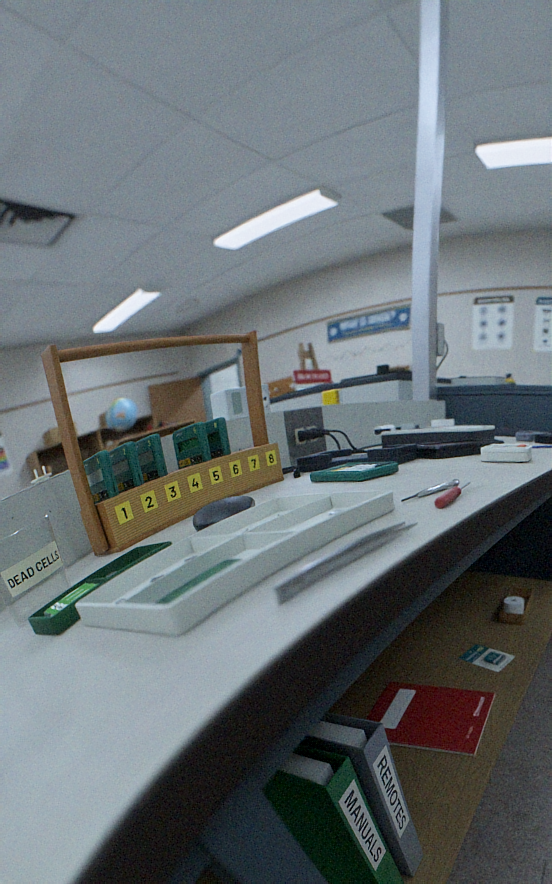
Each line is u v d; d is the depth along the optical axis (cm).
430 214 57.6
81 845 6.8
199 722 10.5
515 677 100.3
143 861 8.4
